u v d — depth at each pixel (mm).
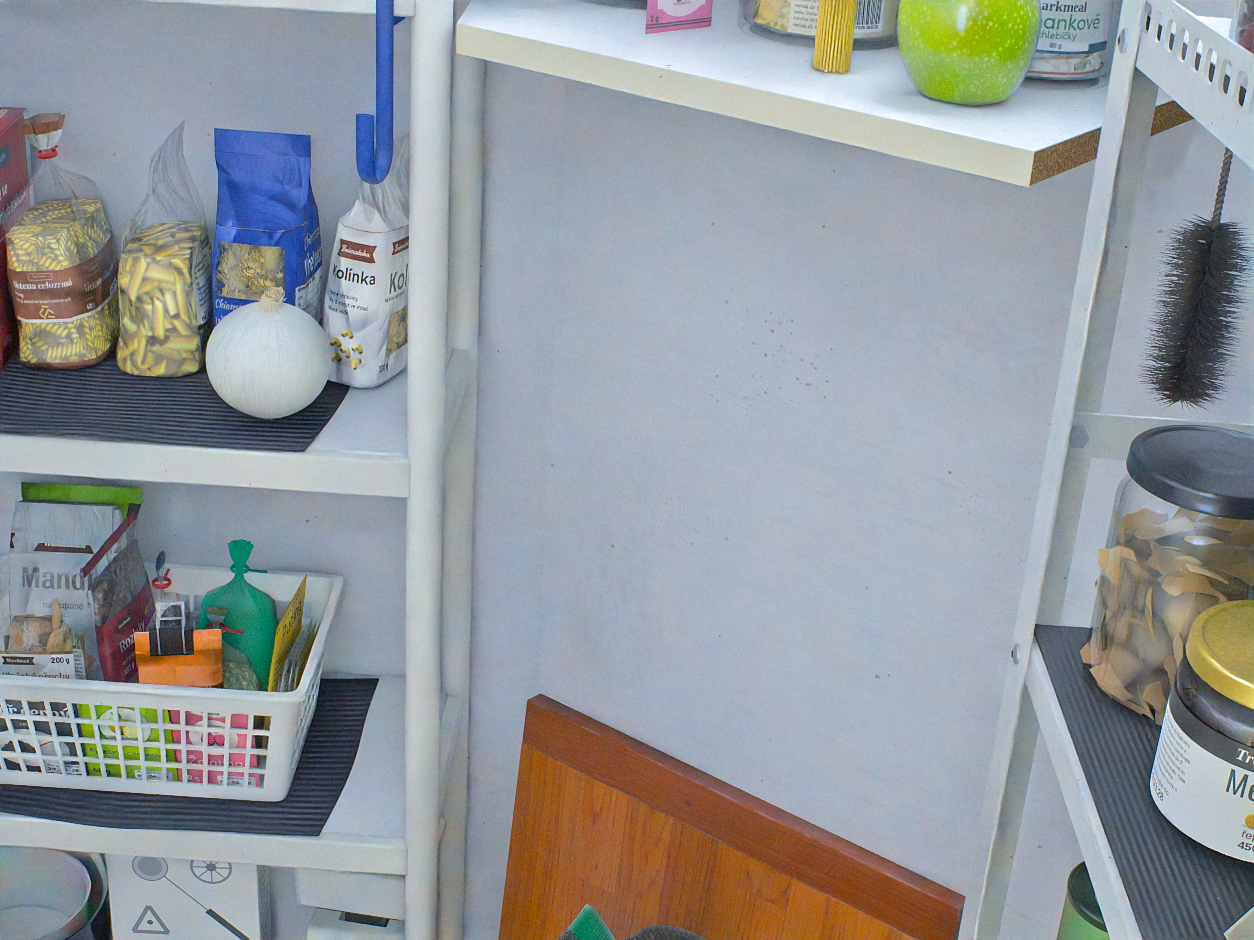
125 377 1248
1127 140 809
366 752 1390
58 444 1154
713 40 1027
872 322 1187
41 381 1231
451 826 1533
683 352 1296
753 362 1259
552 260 1345
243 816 1299
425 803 1266
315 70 1288
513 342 1375
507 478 1425
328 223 1338
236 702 1259
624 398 1346
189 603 1482
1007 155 840
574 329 1356
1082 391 862
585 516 1410
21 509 1351
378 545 1454
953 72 891
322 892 1458
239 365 1143
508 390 1392
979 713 1231
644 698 1432
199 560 1465
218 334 1156
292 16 1272
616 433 1362
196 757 1298
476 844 1580
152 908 1479
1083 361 856
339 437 1181
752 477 1292
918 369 1176
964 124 872
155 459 1157
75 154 1319
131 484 1436
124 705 1263
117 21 1276
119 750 1288
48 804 1296
